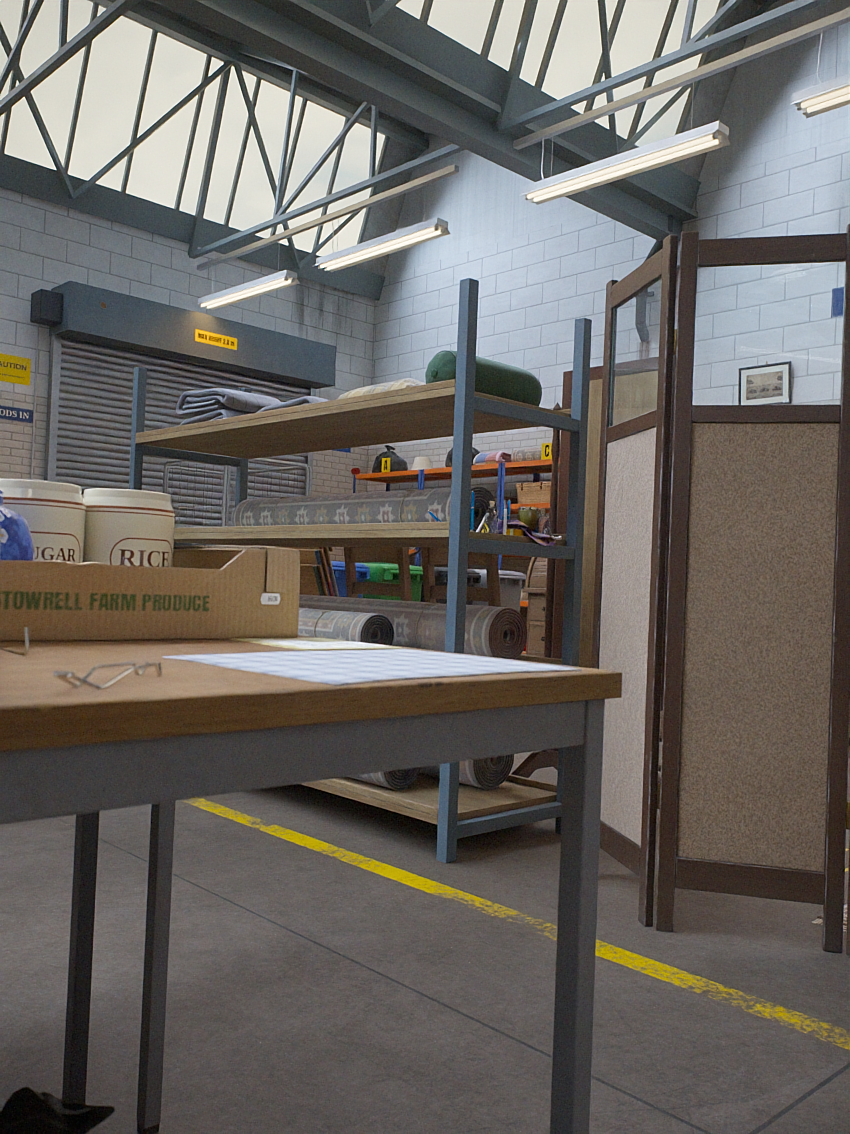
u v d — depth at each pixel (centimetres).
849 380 217.6
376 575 698.2
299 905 231.9
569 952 84.1
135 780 55.5
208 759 58.7
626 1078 156.4
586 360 310.5
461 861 273.9
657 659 227.8
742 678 222.0
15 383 936.7
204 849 275.6
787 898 218.1
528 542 298.9
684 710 224.8
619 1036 170.9
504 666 84.4
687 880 223.2
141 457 414.5
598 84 660.4
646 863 227.1
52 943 202.7
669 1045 168.4
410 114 684.8
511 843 295.1
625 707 244.0
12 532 94.7
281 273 915.2
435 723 71.7
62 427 962.3
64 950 199.3
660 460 228.8
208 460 437.1
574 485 309.7
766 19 574.0
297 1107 144.0
